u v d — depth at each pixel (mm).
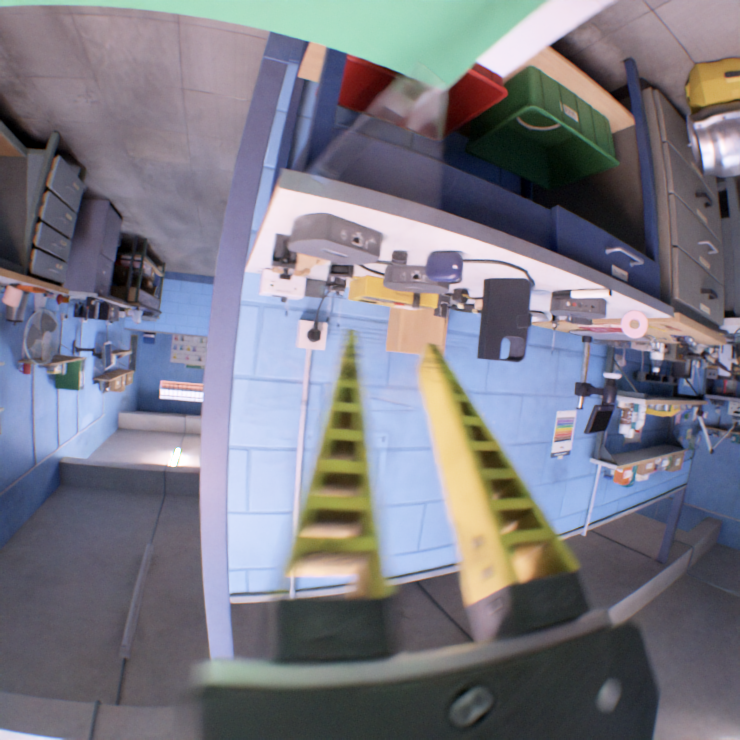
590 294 672
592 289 679
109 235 2583
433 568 1256
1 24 584
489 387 1297
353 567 81
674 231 813
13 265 1260
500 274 686
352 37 235
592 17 690
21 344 2254
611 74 891
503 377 1323
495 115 851
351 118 1029
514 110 778
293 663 55
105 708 848
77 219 2350
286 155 902
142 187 2233
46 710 707
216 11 199
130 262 3532
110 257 2716
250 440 970
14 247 1353
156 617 1758
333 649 55
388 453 1145
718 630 1635
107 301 2860
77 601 1631
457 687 51
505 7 184
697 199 897
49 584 1663
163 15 784
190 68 1075
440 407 127
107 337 4687
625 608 1968
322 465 88
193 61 1037
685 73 753
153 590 2004
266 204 949
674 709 1112
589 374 1553
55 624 1371
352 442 97
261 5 198
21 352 2262
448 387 127
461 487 105
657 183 843
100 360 4445
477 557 89
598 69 889
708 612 1868
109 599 1766
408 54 250
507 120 791
